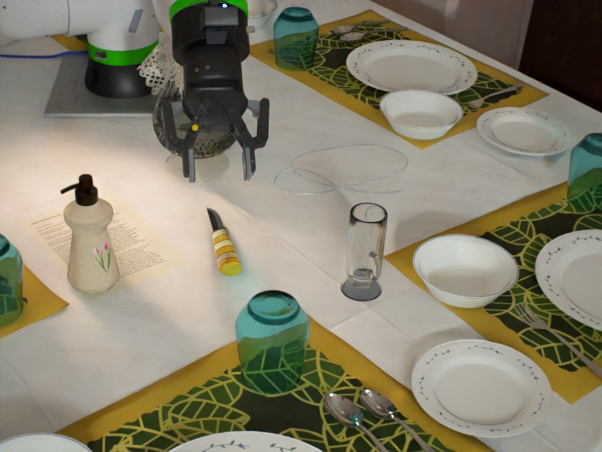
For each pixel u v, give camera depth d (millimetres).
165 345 1316
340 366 1294
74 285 1388
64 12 1748
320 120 1854
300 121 1848
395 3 3585
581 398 1261
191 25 1260
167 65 1626
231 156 1731
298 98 1925
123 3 1779
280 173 1685
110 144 1749
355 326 1367
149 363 1285
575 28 2216
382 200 1635
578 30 2211
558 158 1779
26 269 1434
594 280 1463
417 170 1720
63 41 2104
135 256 1477
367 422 1211
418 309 1403
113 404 1216
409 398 1249
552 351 1333
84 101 1863
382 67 2043
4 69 1987
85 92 1894
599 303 1417
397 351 1327
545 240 1555
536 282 1462
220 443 1147
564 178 1721
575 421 1225
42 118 1820
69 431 1173
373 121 1857
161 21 1435
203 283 1431
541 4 2288
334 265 1481
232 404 1227
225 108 1259
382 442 1184
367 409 1217
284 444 1150
